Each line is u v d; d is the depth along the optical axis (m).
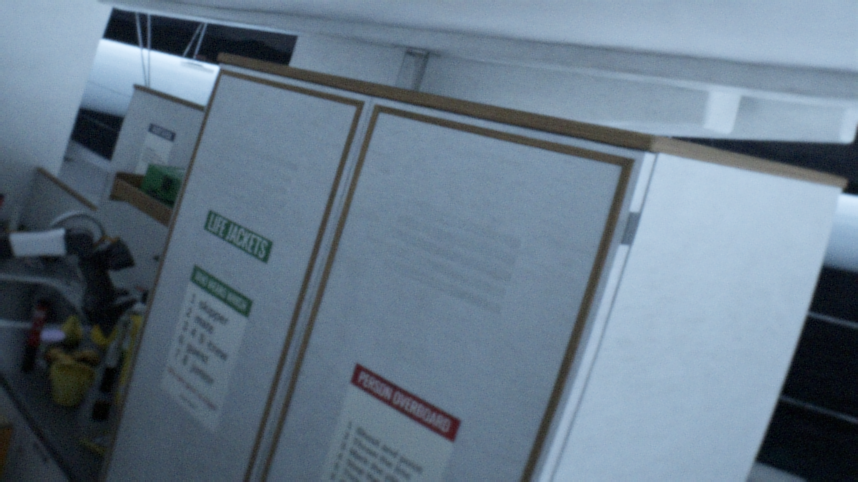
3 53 3.288
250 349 1.157
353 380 0.993
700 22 1.053
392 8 1.640
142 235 2.561
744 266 0.987
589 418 0.802
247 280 1.216
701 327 0.933
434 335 0.931
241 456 1.091
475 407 0.853
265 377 1.113
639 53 1.520
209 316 1.254
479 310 0.899
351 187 1.116
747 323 1.014
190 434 1.192
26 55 3.352
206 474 1.132
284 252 1.175
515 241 0.896
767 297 1.044
